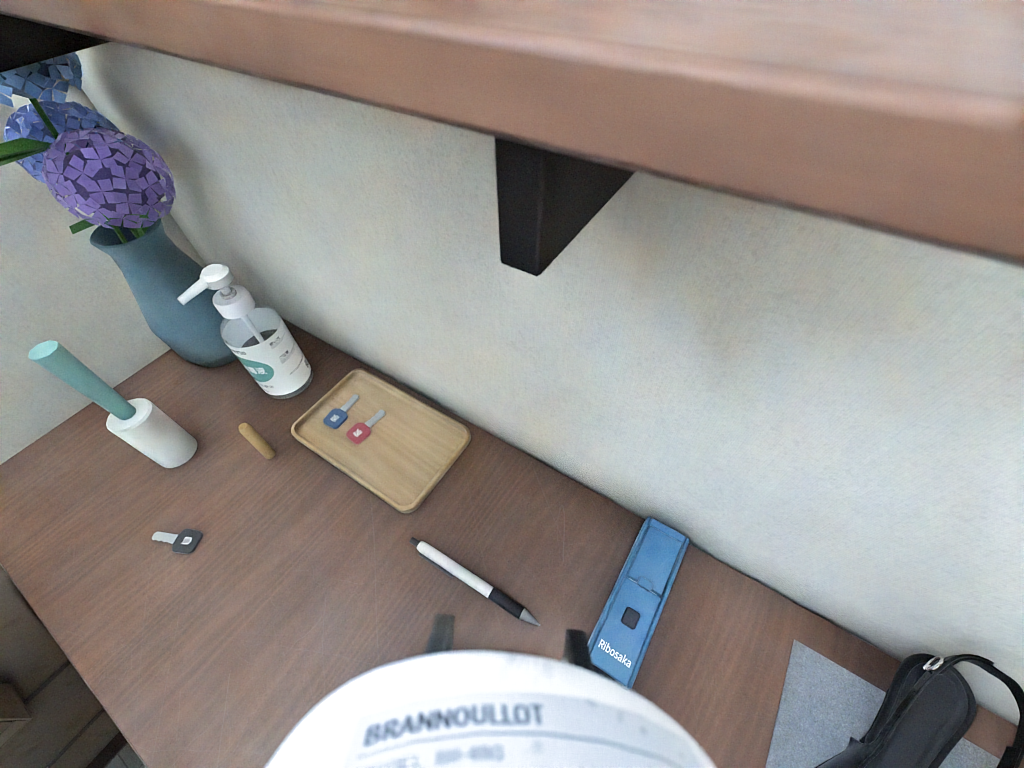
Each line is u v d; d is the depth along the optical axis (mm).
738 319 238
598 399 361
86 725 1030
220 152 431
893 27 68
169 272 502
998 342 178
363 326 527
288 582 428
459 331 410
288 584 427
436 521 460
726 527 385
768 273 211
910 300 186
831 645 378
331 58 100
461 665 65
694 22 74
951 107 53
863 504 278
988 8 72
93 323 617
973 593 278
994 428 202
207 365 599
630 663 354
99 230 480
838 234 184
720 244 215
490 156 255
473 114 89
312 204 401
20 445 605
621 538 441
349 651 390
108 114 518
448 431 523
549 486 479
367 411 547
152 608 418
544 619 399
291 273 539
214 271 438
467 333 404
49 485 505
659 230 228
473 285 349
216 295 466
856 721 345
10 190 497
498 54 78
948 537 259
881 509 273
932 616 314
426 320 431
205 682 379
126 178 391
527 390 414
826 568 345
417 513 466
